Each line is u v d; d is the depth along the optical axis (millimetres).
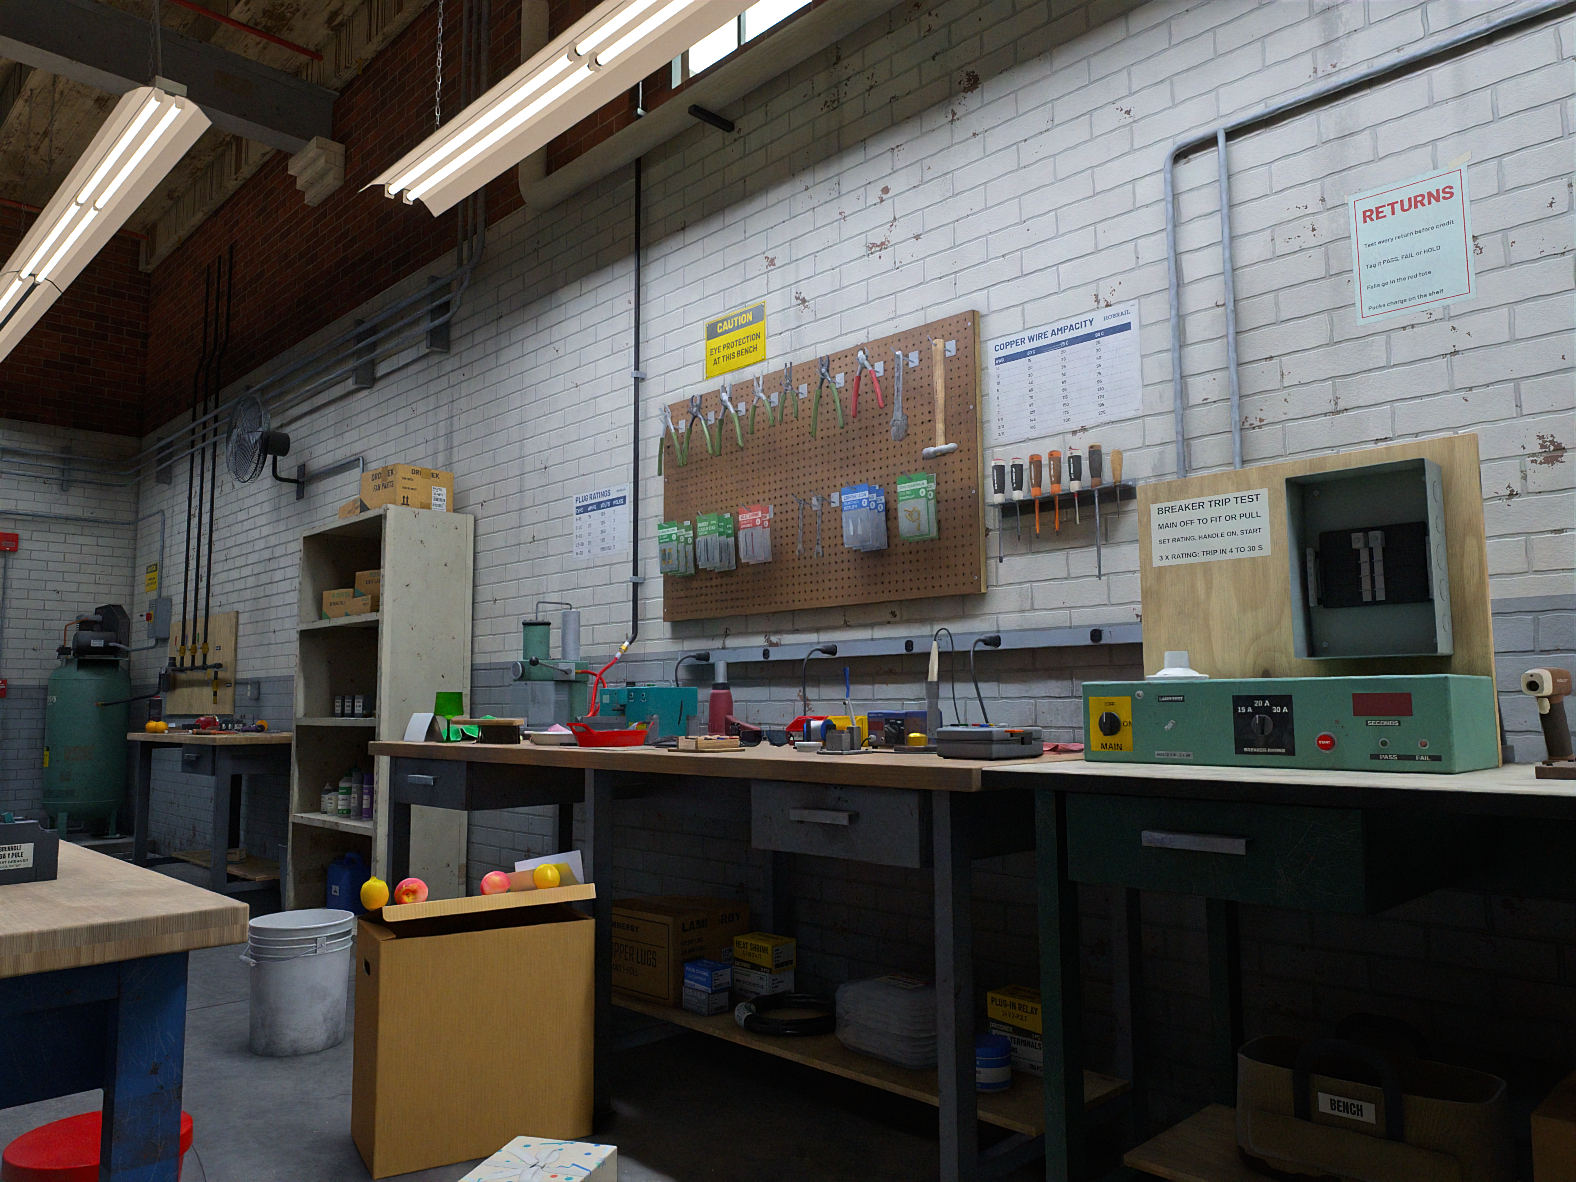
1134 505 2612
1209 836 1635
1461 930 2077
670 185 4003
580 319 4366
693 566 3703
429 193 4117
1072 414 2748
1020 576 2825
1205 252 2529
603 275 4272
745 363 3640
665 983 3011
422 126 5506
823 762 2197
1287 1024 2288
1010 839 2255
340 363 6038
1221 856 1648
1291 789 1552
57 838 1248
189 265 8163
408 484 4729
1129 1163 1988
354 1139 2585
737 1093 2896
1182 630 2226
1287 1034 2286
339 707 5137
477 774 3284
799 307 3477
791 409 3428
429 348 5104
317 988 3280
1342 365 2298
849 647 3187
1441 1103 1727
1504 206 2107
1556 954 1970
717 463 3664
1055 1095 1828
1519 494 2057
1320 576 2022
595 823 2808
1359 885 1510
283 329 6692
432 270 5319
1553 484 2021
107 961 997
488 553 4756
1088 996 2612
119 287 8735
